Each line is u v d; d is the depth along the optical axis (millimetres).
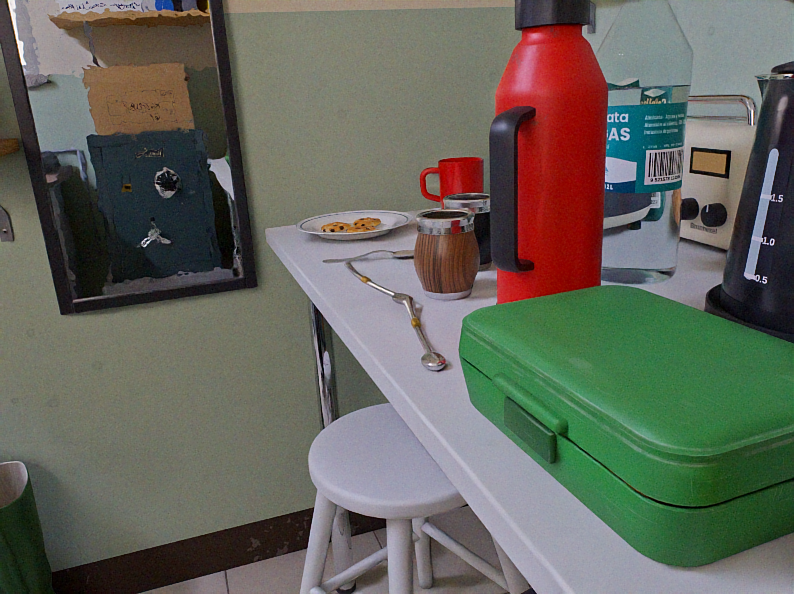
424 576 1288
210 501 1342
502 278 578
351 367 1365
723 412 296
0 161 1061
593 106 511
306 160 1220
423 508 848
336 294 743
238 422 1316
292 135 1200
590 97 507
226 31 1118
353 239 1009
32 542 1102
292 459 1378
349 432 1028
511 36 1285
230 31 1120
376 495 861
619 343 379
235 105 1154
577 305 447
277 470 1373
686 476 277
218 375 1276
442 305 683
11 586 1082
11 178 1073
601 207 547
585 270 549
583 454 328
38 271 1123
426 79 1253
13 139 1031
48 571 1164
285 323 1292
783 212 499
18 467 1152
